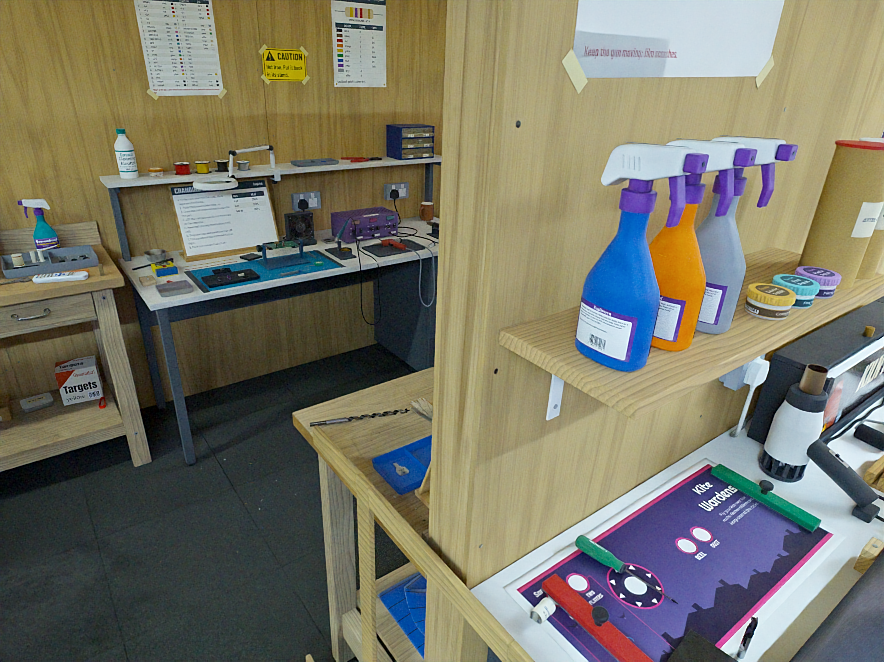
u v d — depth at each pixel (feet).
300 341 10.630
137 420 7.782
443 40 10.107
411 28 9.664
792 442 3.514
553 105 1.980
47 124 7.216
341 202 10.080
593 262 2.452
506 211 2.032
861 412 4.405
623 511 3.336
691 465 3.762
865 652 2.399
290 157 9.237
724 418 4.062
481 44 1.860
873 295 2.861
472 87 1.941
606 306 1.900
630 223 1.802
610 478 3.322
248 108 8.578
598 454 3.124
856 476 3.369
